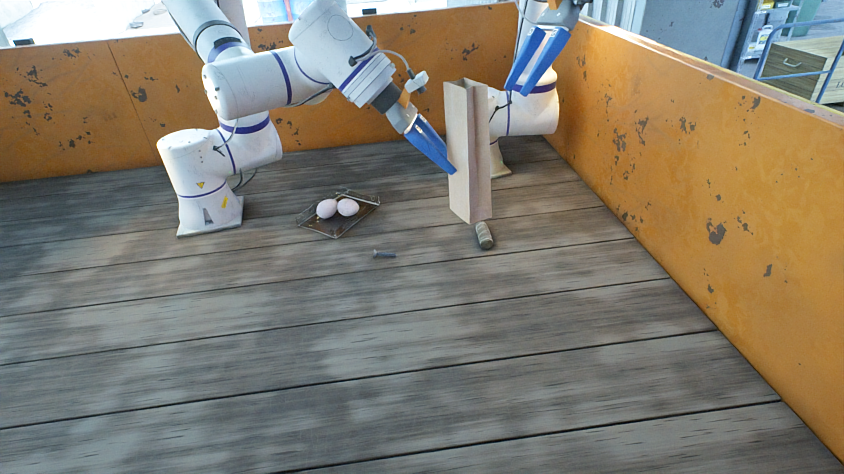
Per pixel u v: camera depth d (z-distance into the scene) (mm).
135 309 1232
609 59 1379
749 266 932
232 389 992
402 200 1619
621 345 1018
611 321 1078
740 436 830
